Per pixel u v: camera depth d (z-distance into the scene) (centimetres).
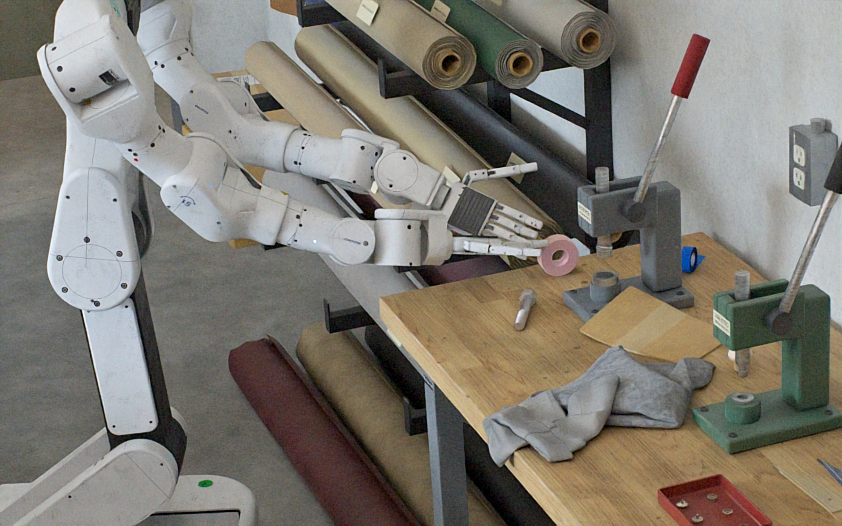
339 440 470.2
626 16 387.8
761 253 352.3
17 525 373.8
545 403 305.6
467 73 377.9
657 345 325.1
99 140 346.7
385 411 480.8
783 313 286.6
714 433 294.4
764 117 341.7
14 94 770.6
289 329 557.6
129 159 330.7
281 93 478.9
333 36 500.1
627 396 301.6
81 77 319.9
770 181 344.0
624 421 300.5
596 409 301.4
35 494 386.9
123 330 360.6
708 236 366.3
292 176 514.6
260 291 583.0
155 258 611.0
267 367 507.8
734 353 313.7
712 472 287.0
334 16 436.2
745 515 275.0
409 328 338.2
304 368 534.4
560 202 398.8
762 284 292.9
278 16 643.4
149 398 365.7
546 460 293.4
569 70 420.2
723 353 321.8
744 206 355.2
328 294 577.9
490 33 378.6
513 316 339.9
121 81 323.7
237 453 493.1
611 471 289.2
